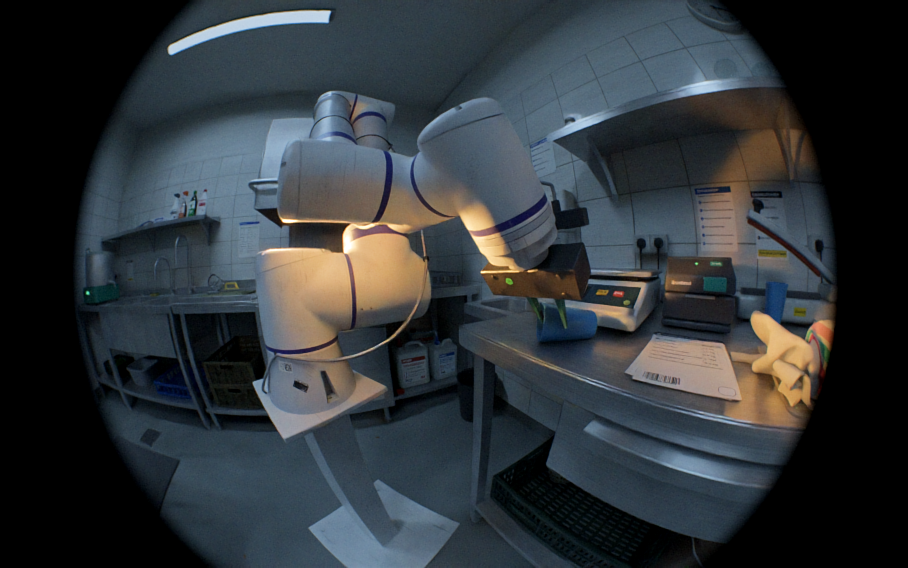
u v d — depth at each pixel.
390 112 0.576
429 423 1.215
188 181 0.812
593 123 0.454
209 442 0.451
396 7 0.650
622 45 0.391
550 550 0.232
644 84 0.411
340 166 0.186
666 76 0.309
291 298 0.284
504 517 0.410
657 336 0.267
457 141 0.168
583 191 0.802
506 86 1.090
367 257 0.402
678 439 0.093
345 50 0.958
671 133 0.369
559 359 0.265
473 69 1.365
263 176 0.774
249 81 0.804
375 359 1.136
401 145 1.898
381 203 0.233
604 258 0.751
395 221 0.272
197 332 0.764
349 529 0.384
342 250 1.598
